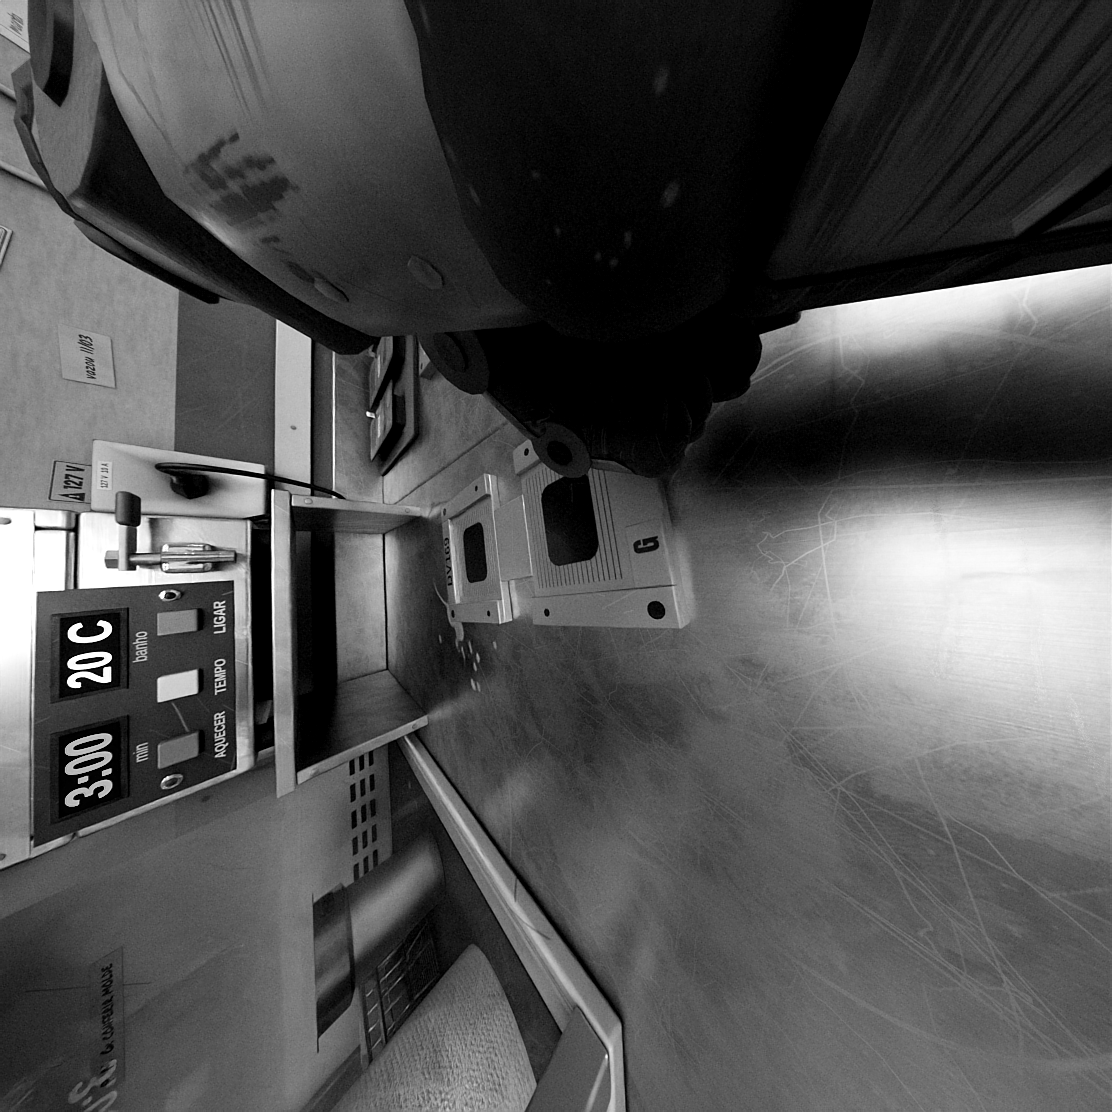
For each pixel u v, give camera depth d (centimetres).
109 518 16.5
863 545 6.4
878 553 6.2
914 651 5.8
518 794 17.1
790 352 7.3
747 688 8.2
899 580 6.0
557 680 14.3
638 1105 10.9
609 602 10.6
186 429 31.3
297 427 38.1
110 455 24.8
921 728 5.8
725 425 8.5
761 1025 7.8
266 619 28.3
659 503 9.5
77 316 26.4
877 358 6.2
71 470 25.8
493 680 19.1
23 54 24.8
